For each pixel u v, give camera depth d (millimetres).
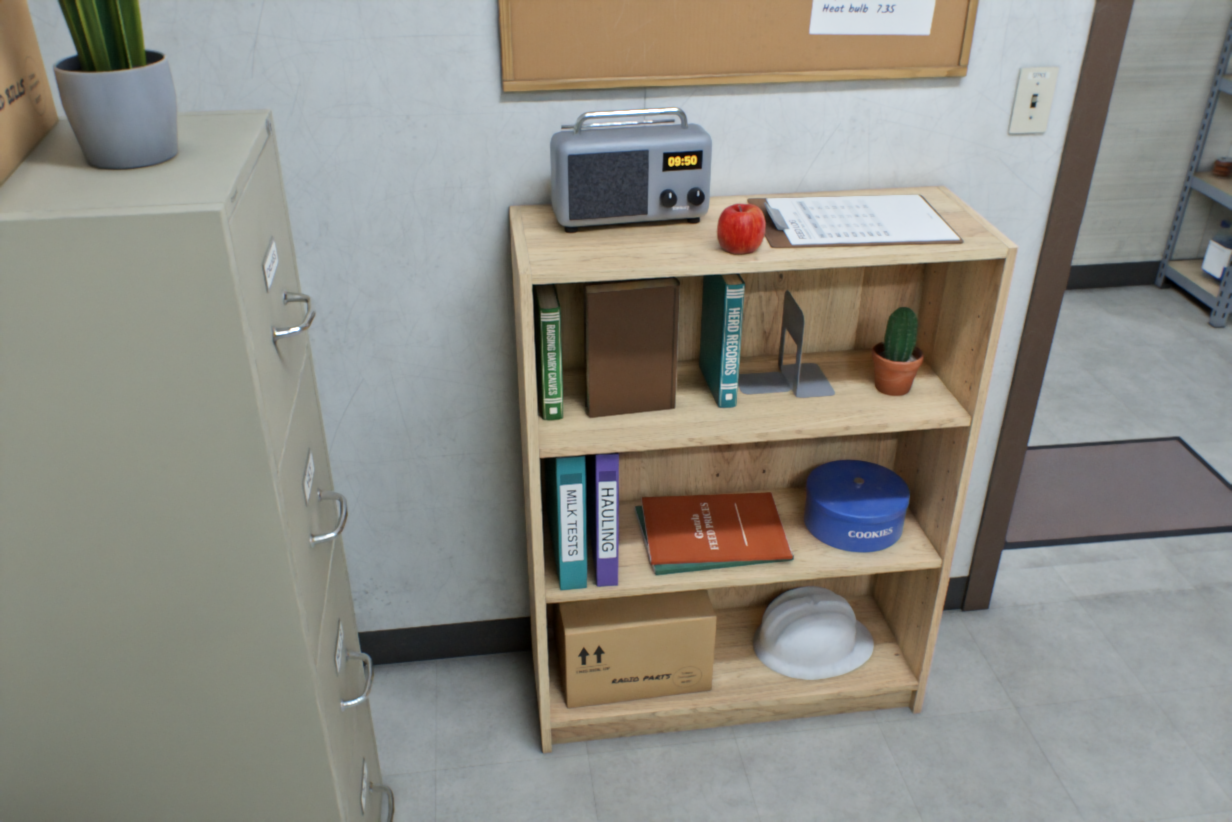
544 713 2106
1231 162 3818
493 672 2359
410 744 2185
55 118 1346
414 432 2085
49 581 1293
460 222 1879
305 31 1683
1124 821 2027
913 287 2049
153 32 1653
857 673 2236
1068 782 2105
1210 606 2548
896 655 2282
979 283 1819
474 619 2351
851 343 2095
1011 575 2645
